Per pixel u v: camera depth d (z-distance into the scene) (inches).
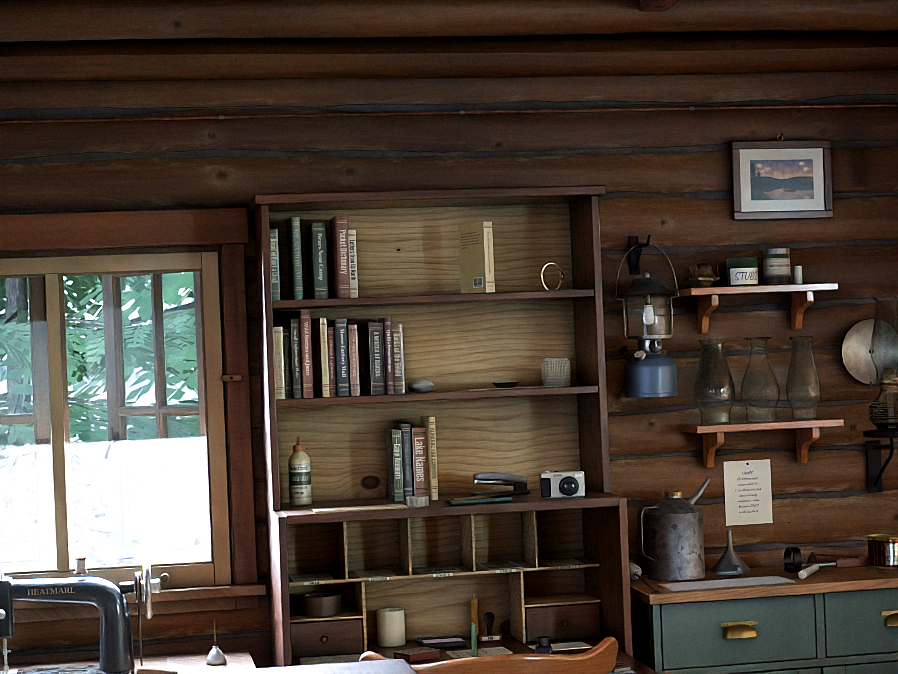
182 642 184.87
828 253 196.77
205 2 157.22
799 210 195.54
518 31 163.10
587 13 163.00
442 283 188.35
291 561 185.36
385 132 188.49
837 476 196.32
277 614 175.30
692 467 193.69
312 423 185.90
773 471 195.13
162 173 184.64
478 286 182.09
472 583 188.48
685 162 193.93
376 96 188.49
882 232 197.77
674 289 193.49
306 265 186.00
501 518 189.08
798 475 195.60
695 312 194.19
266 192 186.38
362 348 186.86
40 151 182.74
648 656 179.64
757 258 195.30
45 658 182.39
